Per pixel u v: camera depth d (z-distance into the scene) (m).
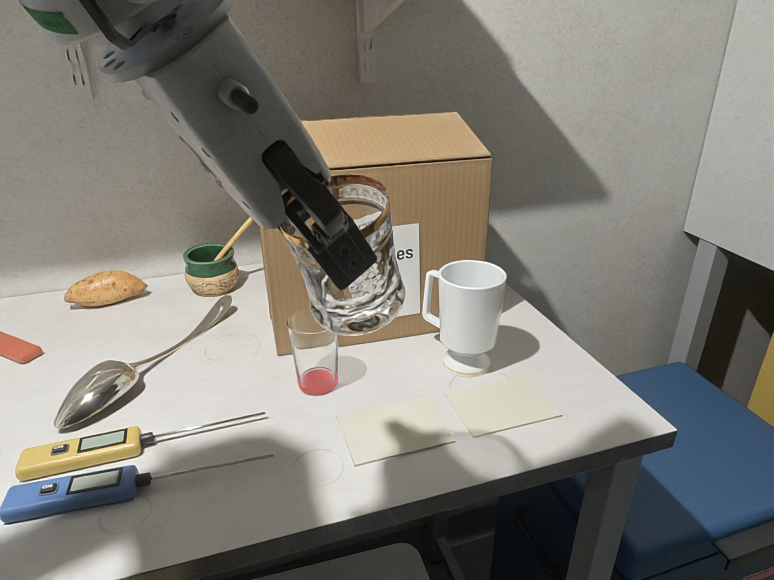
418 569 1.068
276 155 0.271
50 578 0.444
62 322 0.818
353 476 0.540
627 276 1.299
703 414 1.068
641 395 1.124
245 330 0.791
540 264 1.203
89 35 0.221
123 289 0.855
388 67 0.925
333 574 1.061
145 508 0.507
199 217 0.935
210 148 0.255
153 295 0.893
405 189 0.672
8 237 0.857
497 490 0.542
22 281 0.891
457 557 1.473
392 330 0.757
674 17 1.047
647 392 1.133
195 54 0.234
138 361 0.690
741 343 1.546
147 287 0.919
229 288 0.892
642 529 0.834
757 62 1.051
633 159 1.160
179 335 0.781
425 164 0.665
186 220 0.931
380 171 0.654
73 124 0.819
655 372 1.194
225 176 0.268
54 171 0.838
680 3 1.039
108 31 0.211
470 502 0.537
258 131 0.260
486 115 1.016
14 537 0.480
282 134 0.268
